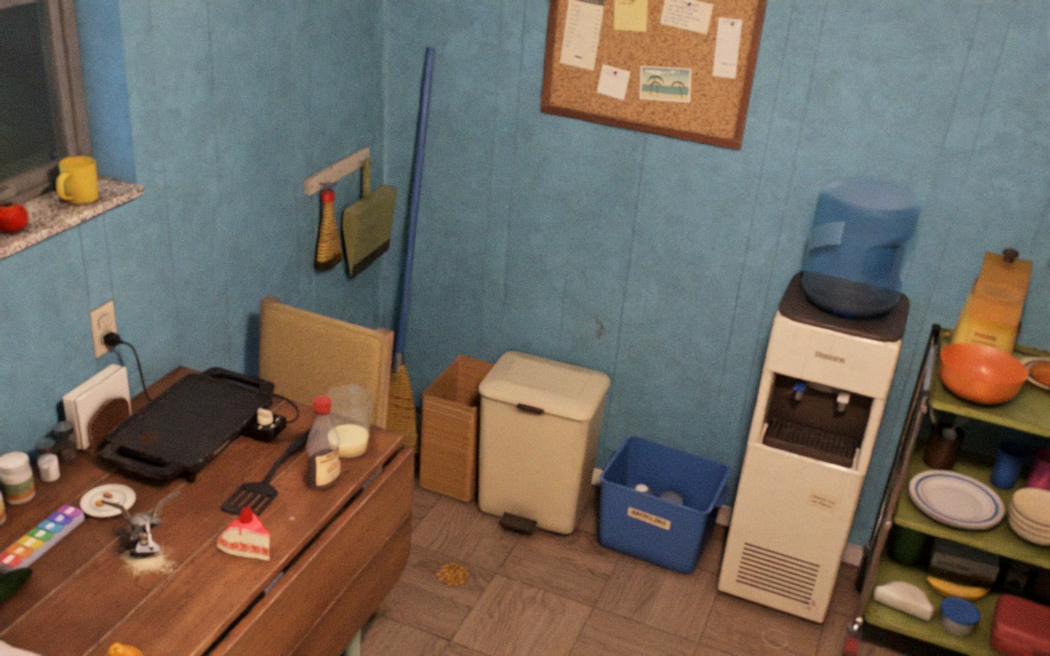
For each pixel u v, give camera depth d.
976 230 2.736
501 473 3.280
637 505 3.145
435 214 3.365
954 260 2.789
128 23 2.184
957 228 2.752
